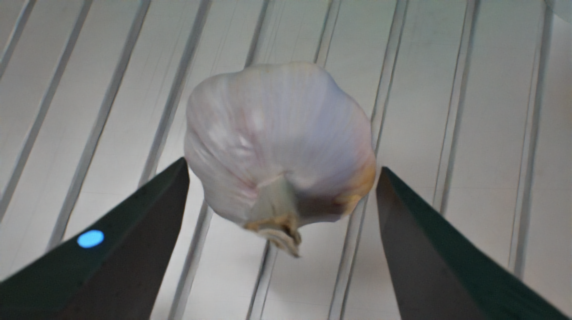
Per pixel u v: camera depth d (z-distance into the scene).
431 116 0.287
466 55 0.306
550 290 0.250
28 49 0.338
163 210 0.093
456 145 0.280
